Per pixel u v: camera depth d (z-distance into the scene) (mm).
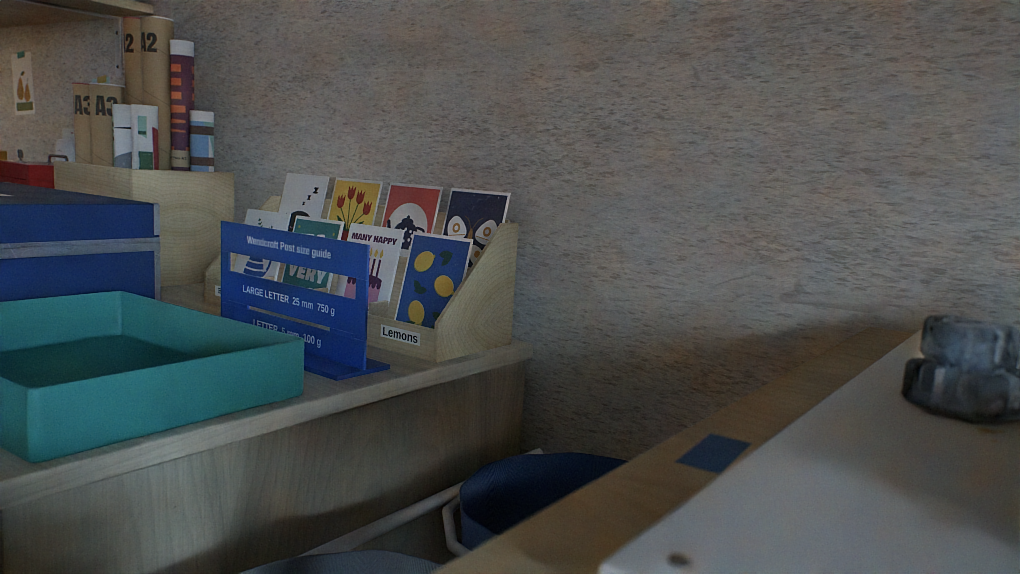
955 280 815
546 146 1093
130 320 989
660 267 1008
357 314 896
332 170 1356
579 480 1005
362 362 898
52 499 617
